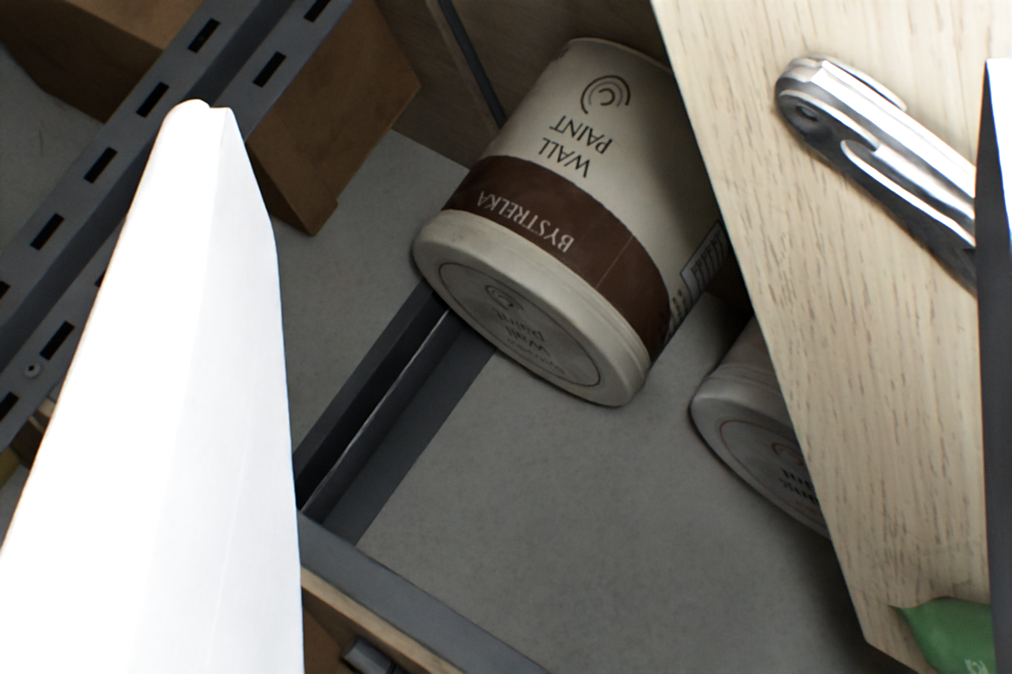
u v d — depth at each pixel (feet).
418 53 4.950
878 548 2.012
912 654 2.267
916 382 1.585
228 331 0.334
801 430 1.855
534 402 5.110
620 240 4.048
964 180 1.213
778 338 1.692
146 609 0.292
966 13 1.097
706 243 4.164
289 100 4.743
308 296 5.420
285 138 4.766
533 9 4.312
